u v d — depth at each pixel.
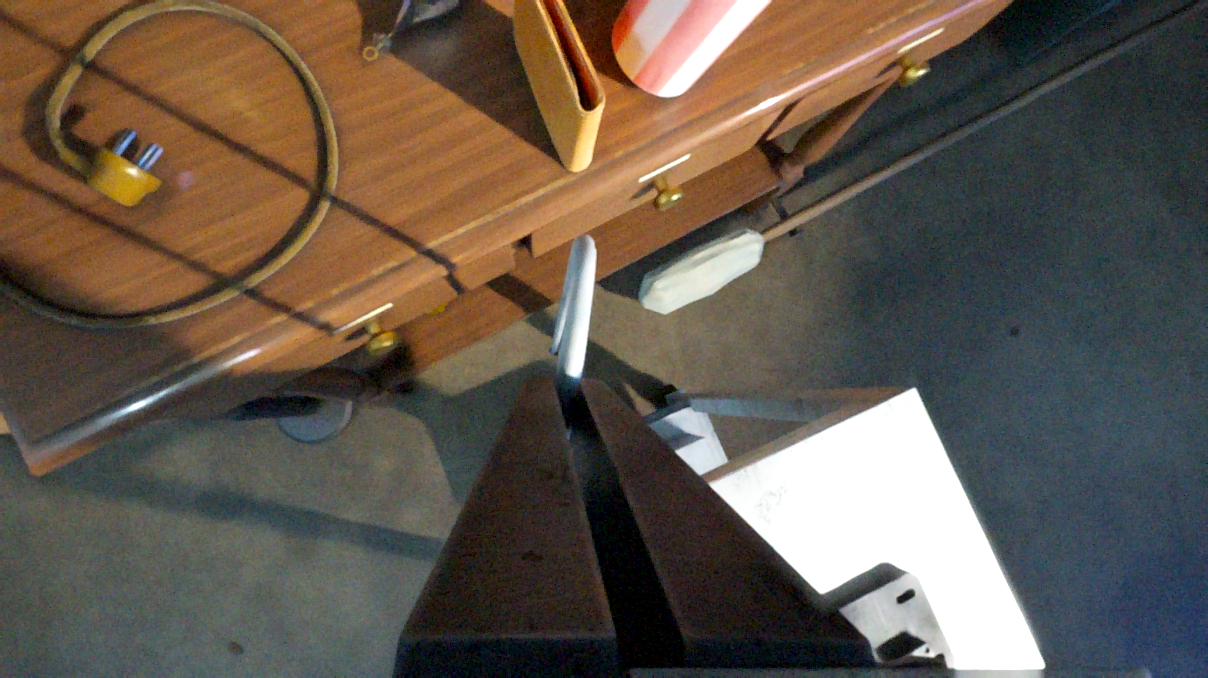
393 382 0.979
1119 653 1.246
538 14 0.324
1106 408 1.304
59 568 1.049
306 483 1.108
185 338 0.362
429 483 1.132
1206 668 1.263
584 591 0.057
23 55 0.369
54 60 0.371
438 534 1.124
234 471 1.097
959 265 1.303
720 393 0.861
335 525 1.106
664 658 0.057
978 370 1.281
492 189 0.393
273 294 0.370
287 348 0.380
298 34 0.390
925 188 1.315
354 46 0.393
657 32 0.350
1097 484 1.282
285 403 0.953
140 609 1.055
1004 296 1.307
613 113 0.408
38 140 0.365
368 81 0.391
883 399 0.424
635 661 0.067
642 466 0.091
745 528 0.075
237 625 1.070
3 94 0.366
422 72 0.396
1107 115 1.387
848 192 1.171
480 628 0.050
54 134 0.351
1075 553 1.259
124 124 0.371
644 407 1.193
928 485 0.417
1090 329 1.321
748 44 0.424
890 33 0.443
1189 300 1.357
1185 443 1.316
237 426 1.106
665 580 0.060
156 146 0.353
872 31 0.436
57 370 0.352
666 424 0.973
